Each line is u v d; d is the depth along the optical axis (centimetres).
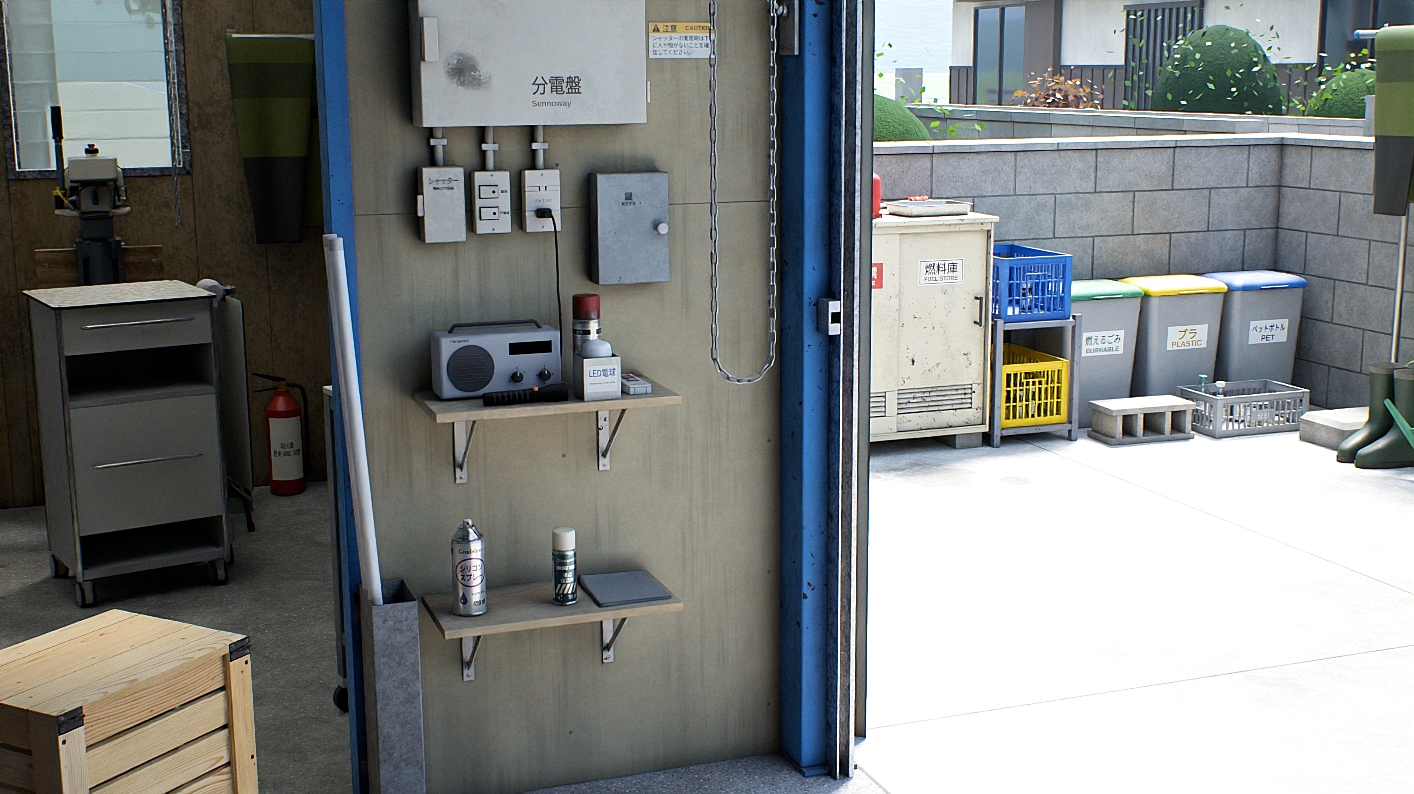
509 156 328.2
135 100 580.6
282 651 440.3
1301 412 698.0
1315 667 423.8
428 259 326.3
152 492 479.9
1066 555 522.4
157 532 512.5
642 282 336.5
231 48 570.2
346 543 331.1
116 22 573.7
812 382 345.9
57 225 575.4
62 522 484.8
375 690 321.7
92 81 574.4
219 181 591.2
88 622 310.0
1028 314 668.0
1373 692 406.7
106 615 313.9
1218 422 683.3
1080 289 691.9
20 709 268.9
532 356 323.6
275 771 364.8
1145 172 734.6
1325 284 736.8
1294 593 483.3
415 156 321.9
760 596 364.7
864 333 363.6
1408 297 690.6
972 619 462.4
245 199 595.4
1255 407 696.4
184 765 292.7
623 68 322.3
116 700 277.6
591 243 336.2
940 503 585.7
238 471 508.2
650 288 343.2
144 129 583.3
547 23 315.6
